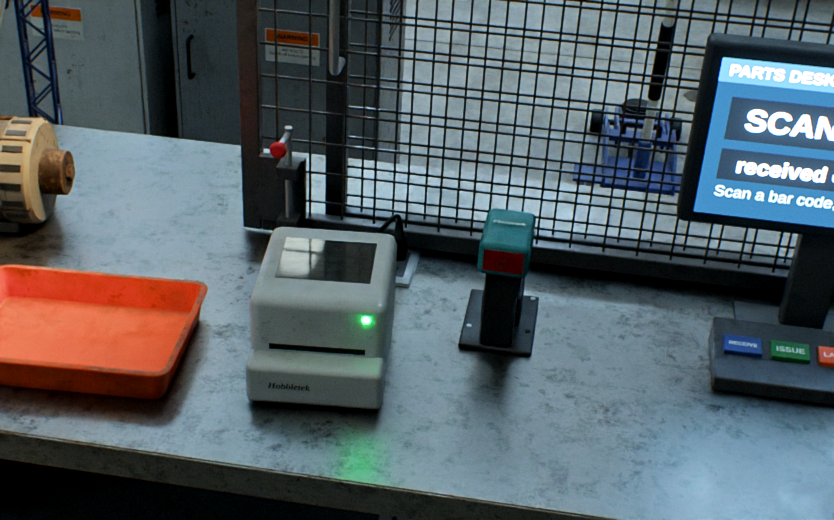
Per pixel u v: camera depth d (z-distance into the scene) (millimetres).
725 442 1479
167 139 2131
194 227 1868
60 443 1424
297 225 1802
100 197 1936
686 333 1682
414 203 1852
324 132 3559
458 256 1832
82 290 1656
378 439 1451
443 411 1504
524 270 1539
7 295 1664
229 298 1701
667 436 1483
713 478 1420
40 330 1605
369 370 1467
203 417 1470
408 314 1688
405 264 1793
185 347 1580
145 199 1938
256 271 1766
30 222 1808
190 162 2059
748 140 1532
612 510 1364
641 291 1772
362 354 1486
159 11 3601
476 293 1730
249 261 1789
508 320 1594
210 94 3554
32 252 1781
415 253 1824
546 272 1805
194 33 3461
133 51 3521
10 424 1441
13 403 1475
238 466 1399
